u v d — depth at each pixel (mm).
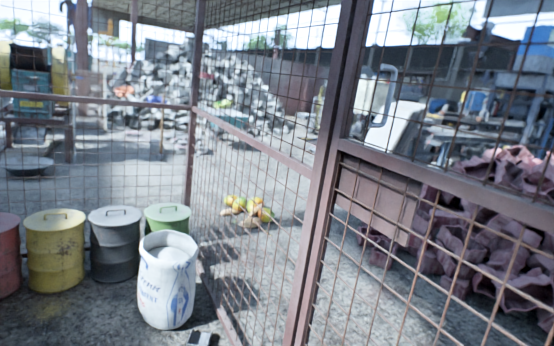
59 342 1502
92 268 1942
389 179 767
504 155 2953
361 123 8197
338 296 2107
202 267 2044
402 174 698
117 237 1874
